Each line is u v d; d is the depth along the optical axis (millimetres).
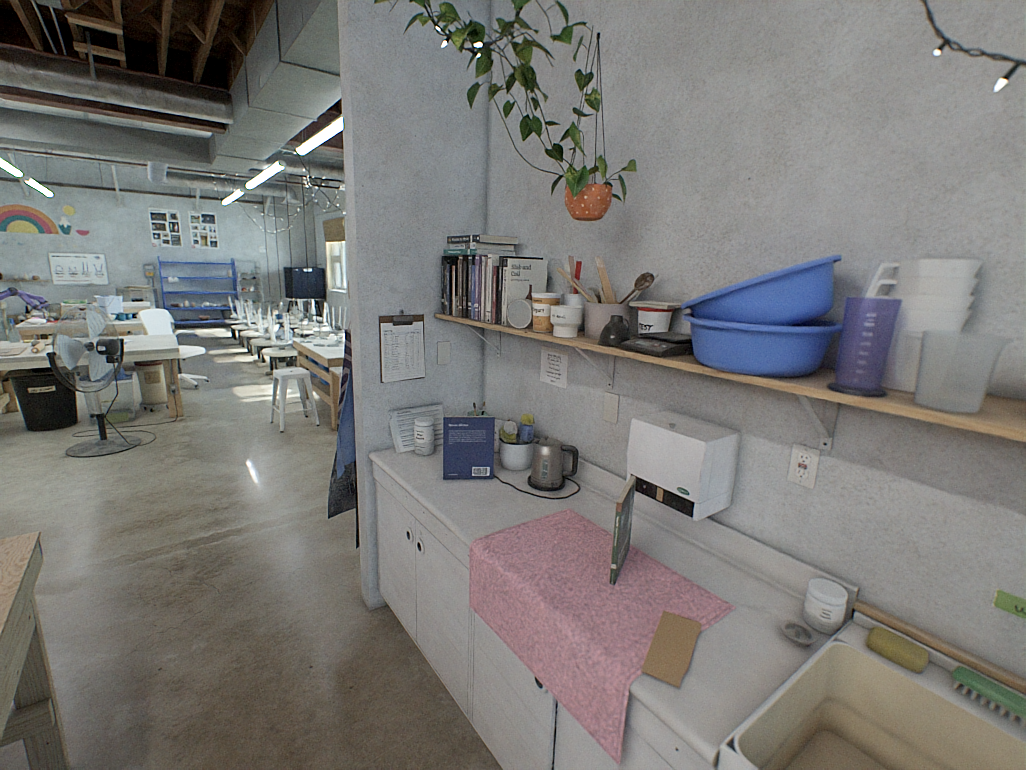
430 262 2362
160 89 4079
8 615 1192
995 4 977
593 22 1804
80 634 2332
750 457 1491
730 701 1046
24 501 3562
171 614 2481
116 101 3994
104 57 4326
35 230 10796
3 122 5102
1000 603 1064
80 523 3294
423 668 2198
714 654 1174
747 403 1480
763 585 1441
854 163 1197
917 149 1098
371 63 2031
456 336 2529
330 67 3016
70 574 2766
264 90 3464
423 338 2415
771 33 1317
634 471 1628
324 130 4417
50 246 10987
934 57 1059
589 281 1958
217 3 3207
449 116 2273
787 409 1387
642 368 1789
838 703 1216
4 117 5100
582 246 1969
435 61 2184
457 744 1853
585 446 2078
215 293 12565
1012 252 995
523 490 1994
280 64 2999
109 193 11391
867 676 1162
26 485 3808
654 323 1589
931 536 1151
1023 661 1045
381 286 2243
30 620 1511
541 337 1771
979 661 1088
